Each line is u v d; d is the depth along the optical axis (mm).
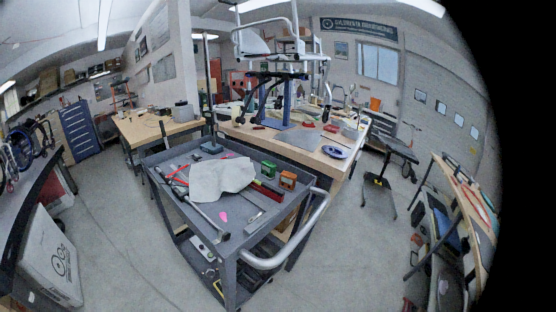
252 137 772
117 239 1372
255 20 2757
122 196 1937
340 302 751
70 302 688
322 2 1413
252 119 755
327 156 562
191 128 1241
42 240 687
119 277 1048
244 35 736
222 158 802
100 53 2744
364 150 2646
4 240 286
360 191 1651
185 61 1213
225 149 905
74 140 2894
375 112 1975
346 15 1521
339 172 486
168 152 844
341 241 1163
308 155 573
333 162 522
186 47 1145
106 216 1638
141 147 1046
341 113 1262
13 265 279
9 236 329
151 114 1821
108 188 2118
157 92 1933
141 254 1247
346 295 777
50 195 1506
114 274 1065
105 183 2242
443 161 575
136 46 1956
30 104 1772
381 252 943
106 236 1397
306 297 858
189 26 1040
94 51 2482
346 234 1208
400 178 1753
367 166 2125
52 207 1568
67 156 2898
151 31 1375
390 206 1341
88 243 1305
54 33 883
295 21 436
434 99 862
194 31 3291
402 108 1639
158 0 983
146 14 1287
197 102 1492
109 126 3934
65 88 2343
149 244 1336
